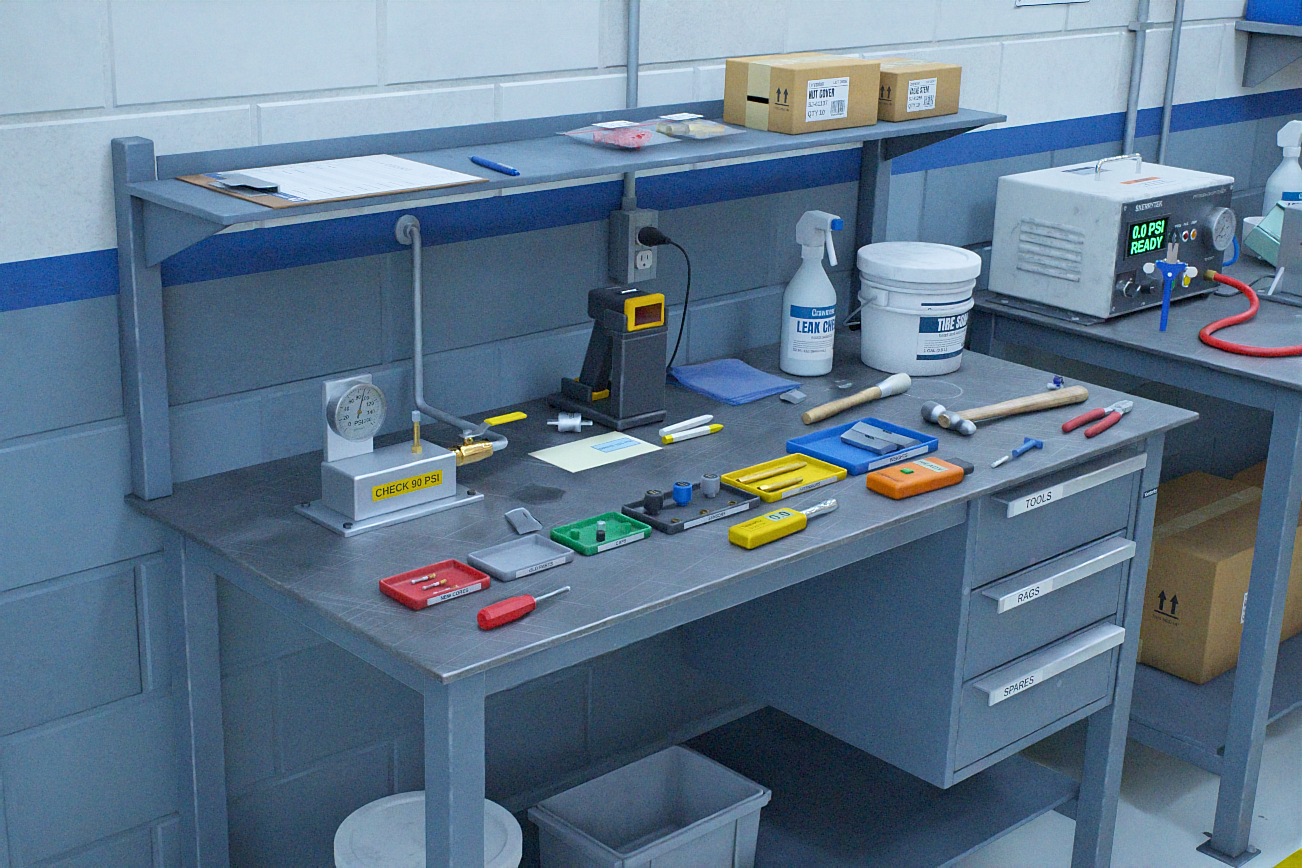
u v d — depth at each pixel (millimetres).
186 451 2438
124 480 2384
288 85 2404
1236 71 4060
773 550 2274
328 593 2102
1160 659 3599
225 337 2435
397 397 2661
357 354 2592
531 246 2765
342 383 2313
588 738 3140
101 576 2398
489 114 2646
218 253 2395
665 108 2818
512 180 2345
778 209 3129
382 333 2618
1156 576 3568
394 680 2796
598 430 2708
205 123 2334
